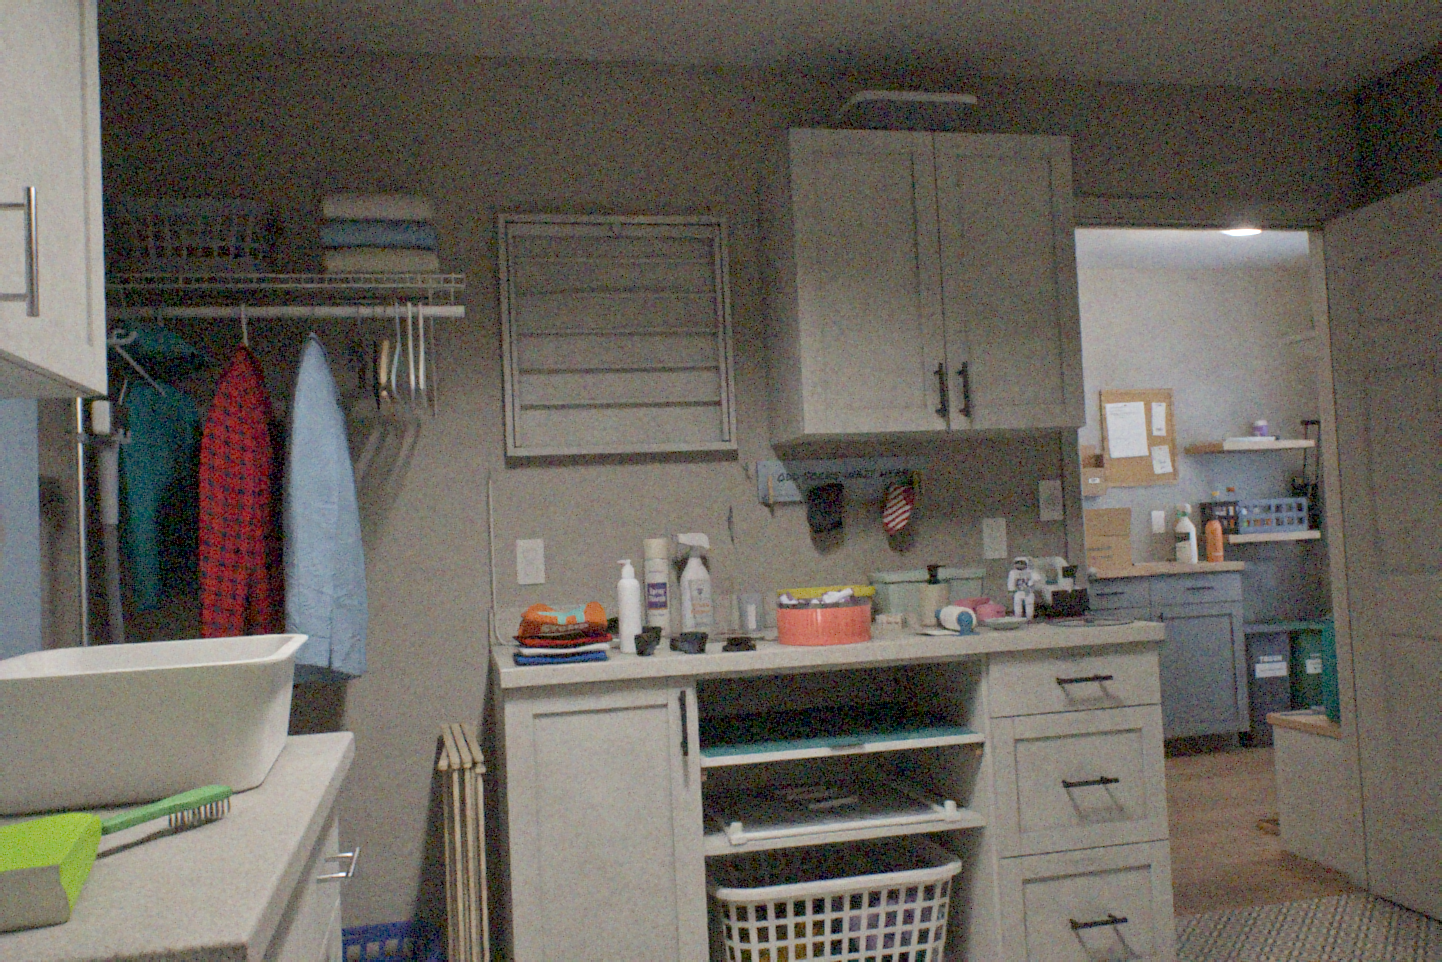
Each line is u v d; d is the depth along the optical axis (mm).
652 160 3182
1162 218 3512
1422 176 3432
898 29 3060
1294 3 3015
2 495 1875
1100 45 3226
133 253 2638
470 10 2835
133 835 1121
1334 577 3694
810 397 2905
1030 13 3000
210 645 1625
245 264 2692
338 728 2936
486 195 3081
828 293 2937
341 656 2522
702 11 2900
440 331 3038
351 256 2686
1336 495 3658
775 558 3202
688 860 2517
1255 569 6268
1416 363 3294
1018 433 3200
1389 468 3400
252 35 2915
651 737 2521
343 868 2923
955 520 3321
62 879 867
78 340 1528
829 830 2634
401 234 2716
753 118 3250
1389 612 3419
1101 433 6111
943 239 3003
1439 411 3212
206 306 2918
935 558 3302
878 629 2932
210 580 2361
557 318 3092
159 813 1096
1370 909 3433
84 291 1589
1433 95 3384
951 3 2921
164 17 2796
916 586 3055
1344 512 3583
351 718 2944
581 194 3136
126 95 2902
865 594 3042
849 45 3147
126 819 1059
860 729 2805
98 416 2238
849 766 3205
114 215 2639
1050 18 3036
